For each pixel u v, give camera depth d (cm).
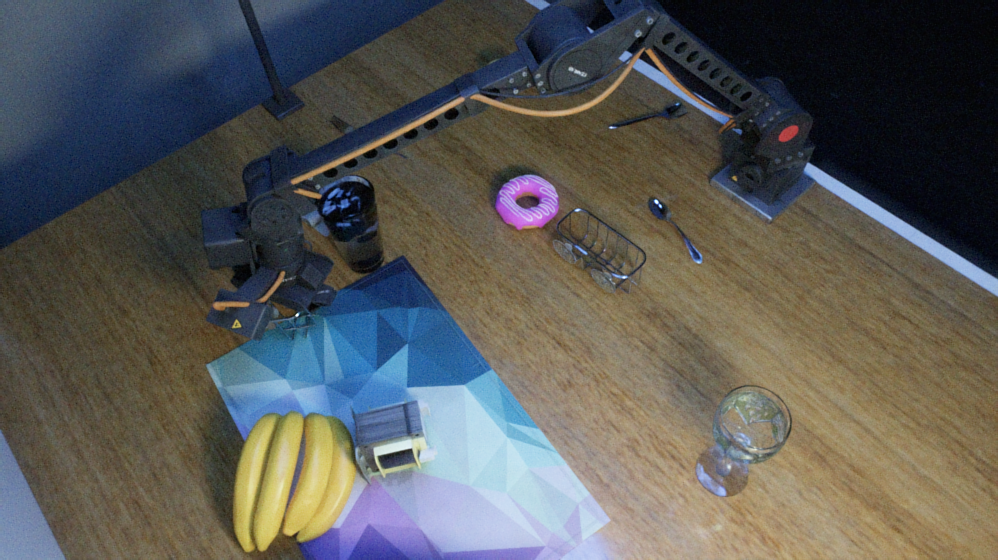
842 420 95.6
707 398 98.4
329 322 108.0
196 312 110.5
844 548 86.5
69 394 103.5
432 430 97.4
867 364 100.0
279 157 85.1
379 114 133.6
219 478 95.3
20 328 110.5
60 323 110.6
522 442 95.9
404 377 102.2
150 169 128.5
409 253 114.9
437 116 83.9
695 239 113.7
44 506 94.3
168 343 107.6
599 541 88.4
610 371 101.4
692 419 96.7
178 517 92.6
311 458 87.9
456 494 92.3
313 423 91.4
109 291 113.6
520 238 115.5
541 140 127.7
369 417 88.5
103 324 110.1
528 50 82.9
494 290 110.1
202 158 129.4
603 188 120.7
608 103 132.2
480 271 112.3
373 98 136.2
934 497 89.3
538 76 81.4
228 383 103.0
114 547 90.8
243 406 100.9
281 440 88.1
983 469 91.0
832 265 109.6
